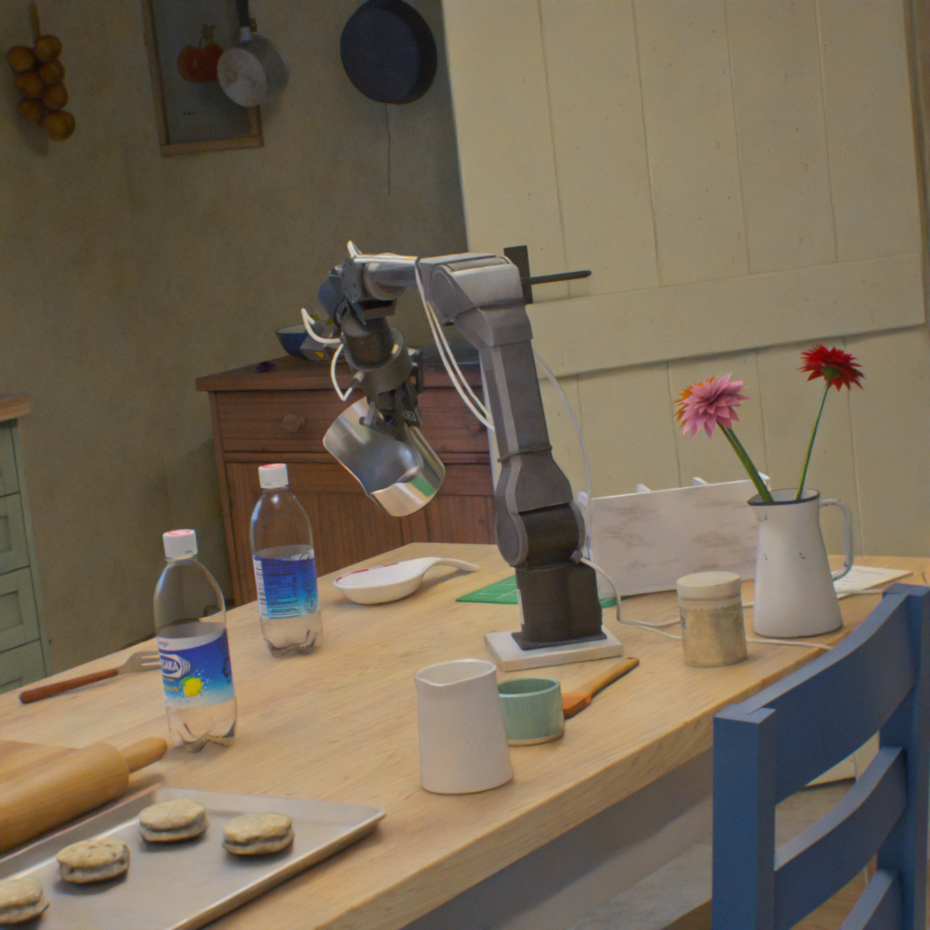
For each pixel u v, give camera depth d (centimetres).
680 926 267.4
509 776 220.5
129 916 194.7
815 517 262.2
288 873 199.1
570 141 428.1
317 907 192.4
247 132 537.9
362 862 202.3
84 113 550.9
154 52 547.3
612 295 431.8
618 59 428.4
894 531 454.4
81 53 550.0
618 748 227.4
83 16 550.4
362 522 493.0
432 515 482.3
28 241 536.9
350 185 525.2
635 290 433.1
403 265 280.6
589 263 432.0
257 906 194.2
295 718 251.1
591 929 397.5
